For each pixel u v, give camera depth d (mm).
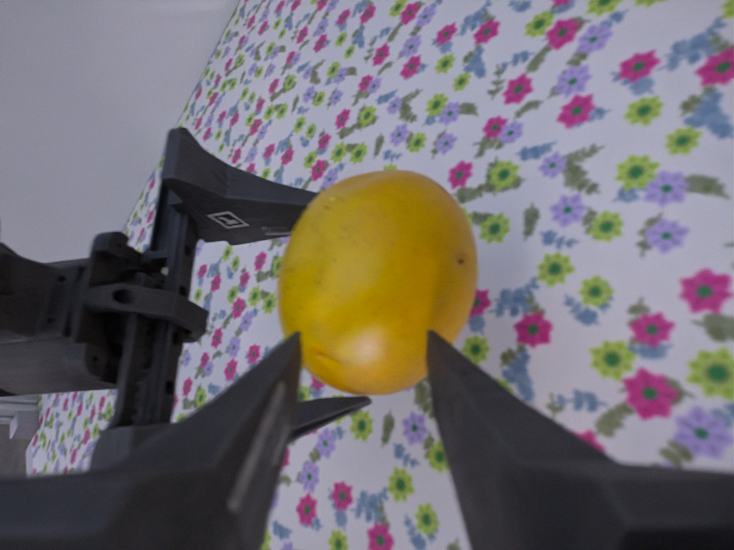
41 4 471
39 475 57
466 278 134
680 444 162
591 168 212
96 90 534
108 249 169
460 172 263
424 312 127
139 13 521
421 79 307
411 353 133
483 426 82
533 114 241
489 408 85
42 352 165
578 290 201
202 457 71
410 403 242
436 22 312
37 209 560
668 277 179
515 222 230
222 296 403
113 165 583
